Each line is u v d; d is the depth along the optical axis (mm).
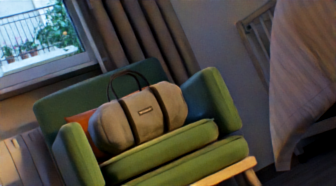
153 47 2776
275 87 1089
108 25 2700
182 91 2234
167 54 2829
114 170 1855
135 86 2484
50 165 2518
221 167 1950
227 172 1952
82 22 2742
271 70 1104
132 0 2804
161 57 2780
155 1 2955
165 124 2014
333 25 987
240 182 2815
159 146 1899
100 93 2443
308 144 3328
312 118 1025
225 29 3311
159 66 2546
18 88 2545
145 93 2019
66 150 1843
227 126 1984
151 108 1994
